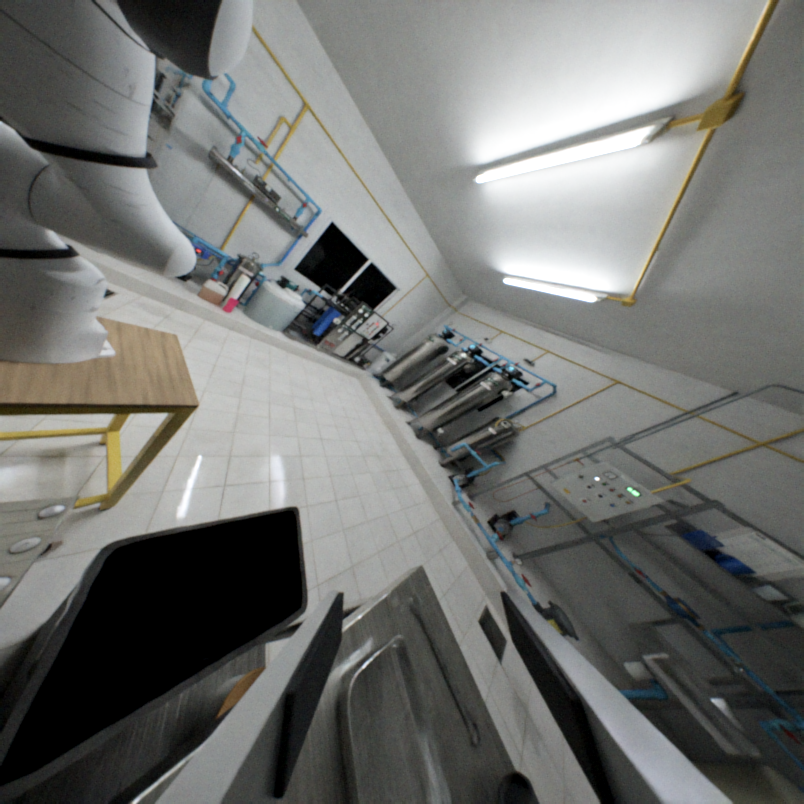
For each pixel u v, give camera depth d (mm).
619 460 1966
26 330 310
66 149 196
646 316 1679
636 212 1153
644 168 991
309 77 1655
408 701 252
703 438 1731
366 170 2186
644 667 1220
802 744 1127
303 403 1919
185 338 1612
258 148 1776
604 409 2181
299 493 1174
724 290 1187
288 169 1999
